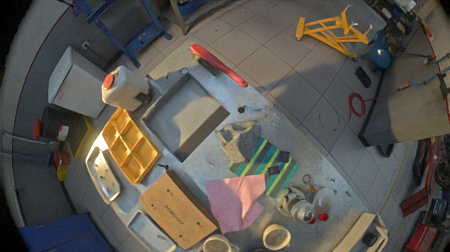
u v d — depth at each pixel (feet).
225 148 1.438
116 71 1.165
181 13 4.753
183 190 1.399
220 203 1.512
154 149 1.481
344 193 1.514
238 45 5.105
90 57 3.702
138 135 1.623
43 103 2.296
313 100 4.752
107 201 1.382
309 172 1.570
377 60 4.107
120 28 4.042
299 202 1.175
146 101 1.614
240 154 1.427
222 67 1.530
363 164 4.360
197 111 1.671
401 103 2.751
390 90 3.706
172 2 3.419
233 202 1.515
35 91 1.616
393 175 4.219
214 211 1.482
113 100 1.233
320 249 1.378
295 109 4.692
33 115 1.833
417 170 4.157
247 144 1.553
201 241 1.428
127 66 5.026
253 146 1.594
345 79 4.938
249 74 4.890
